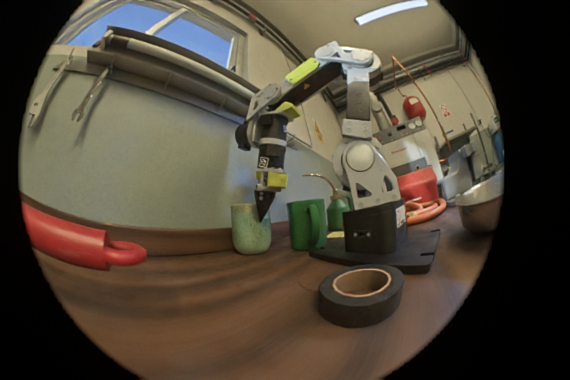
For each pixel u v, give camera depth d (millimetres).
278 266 167
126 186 187
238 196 366
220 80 323
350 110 178
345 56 186
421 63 926
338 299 51
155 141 249
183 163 286
